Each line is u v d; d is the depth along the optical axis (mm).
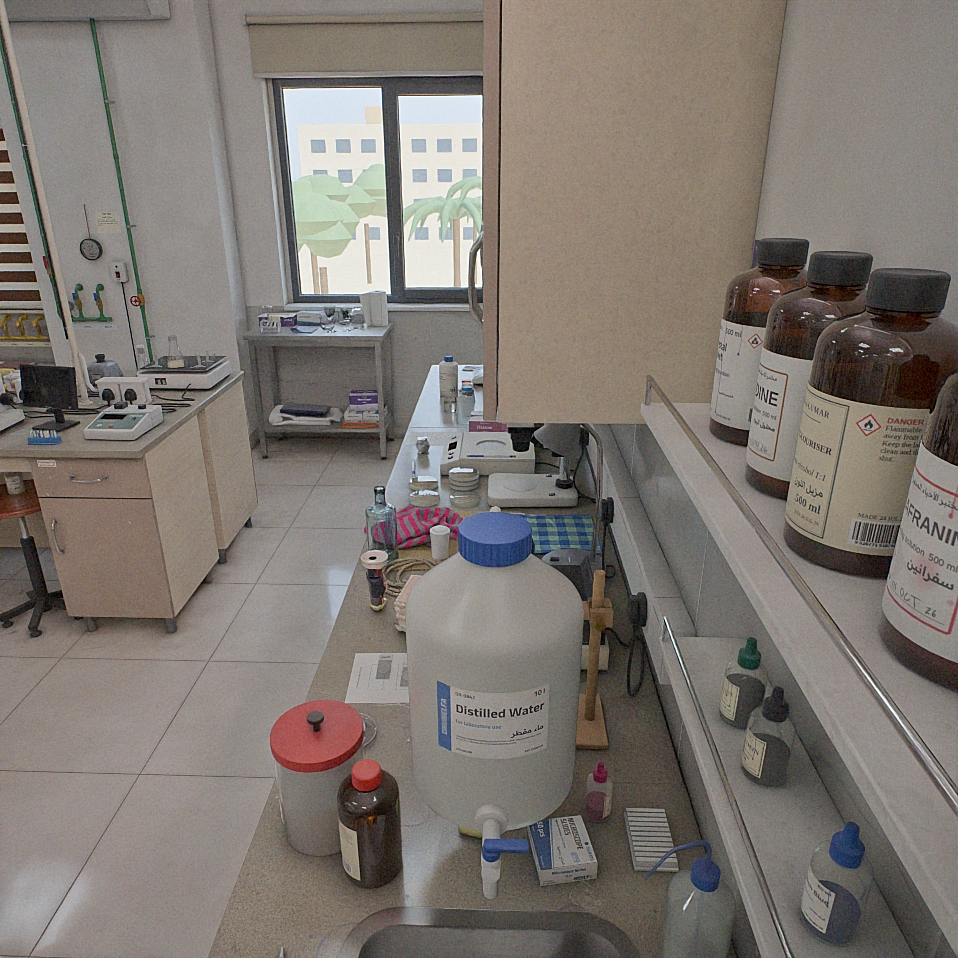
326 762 963
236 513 3725
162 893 1972
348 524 4062
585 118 821
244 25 4380
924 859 254
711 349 914
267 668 2874
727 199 847
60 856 2081
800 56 735
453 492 2207
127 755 2444
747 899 558
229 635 3082
